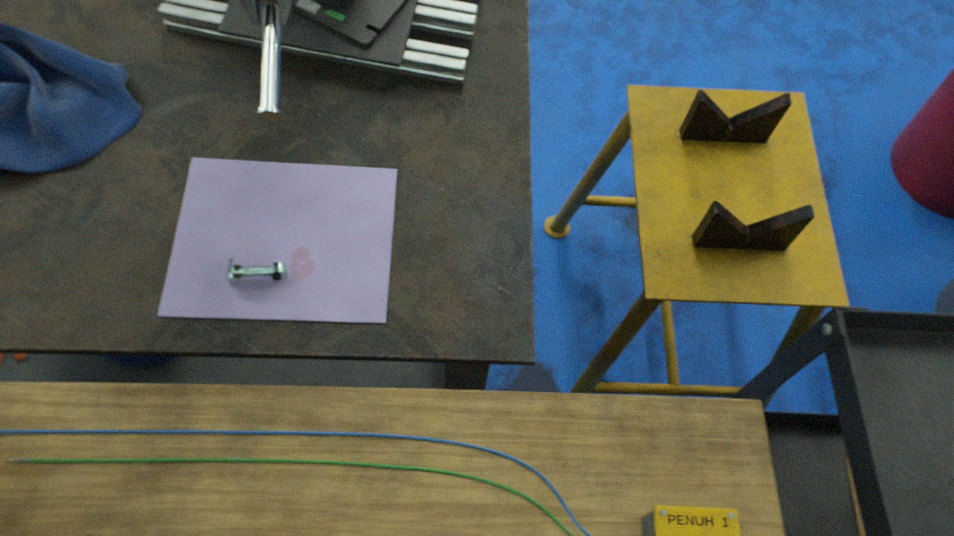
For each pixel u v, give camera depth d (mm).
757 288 1172
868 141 1985
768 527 677
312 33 910
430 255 835
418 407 697
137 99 892
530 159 902
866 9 2190
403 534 649
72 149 841
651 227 1205
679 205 1228
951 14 2202
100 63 867
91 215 823
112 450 661
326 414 688
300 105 908
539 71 2003
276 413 685
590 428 702
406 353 783
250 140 881
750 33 2120
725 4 2160
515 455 685
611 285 1742
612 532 663
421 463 675
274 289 799
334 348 779
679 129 1293
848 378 768
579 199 1629
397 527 651
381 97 924
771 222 1152
